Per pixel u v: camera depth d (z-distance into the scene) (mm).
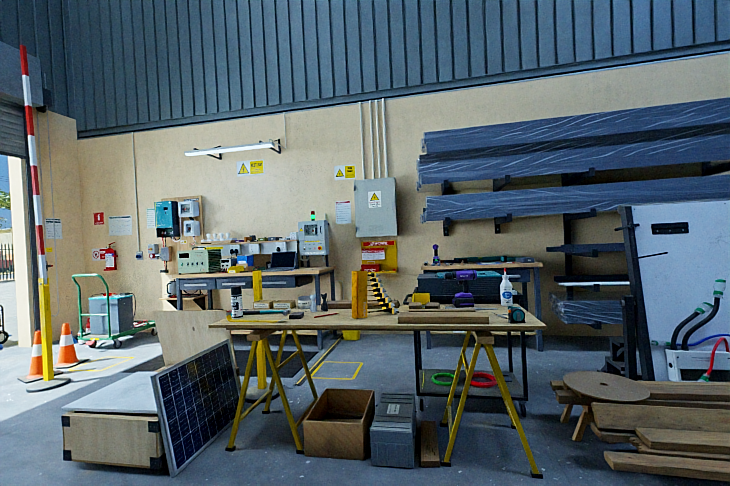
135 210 5077
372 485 1652
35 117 4732
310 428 1894
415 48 4215
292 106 4584
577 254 3572
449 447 1760
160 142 4970
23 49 3136
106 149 5161
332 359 3472
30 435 2290
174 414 1868
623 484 1591
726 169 3337
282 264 4189
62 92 5097
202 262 4156
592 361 3102
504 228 4038
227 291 4793
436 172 3540
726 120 3022
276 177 4614
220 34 4748
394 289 4315
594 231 3846
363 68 4350
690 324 2233
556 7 3893
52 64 4997
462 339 3947
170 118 4934
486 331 1735
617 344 2408
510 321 1660
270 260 4653
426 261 4228
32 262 4530
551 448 1875
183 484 1728
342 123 4414
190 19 4870
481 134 3443
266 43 4612
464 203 3484
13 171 4561
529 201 3360
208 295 4745
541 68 3958
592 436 1969
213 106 4791
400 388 2715
